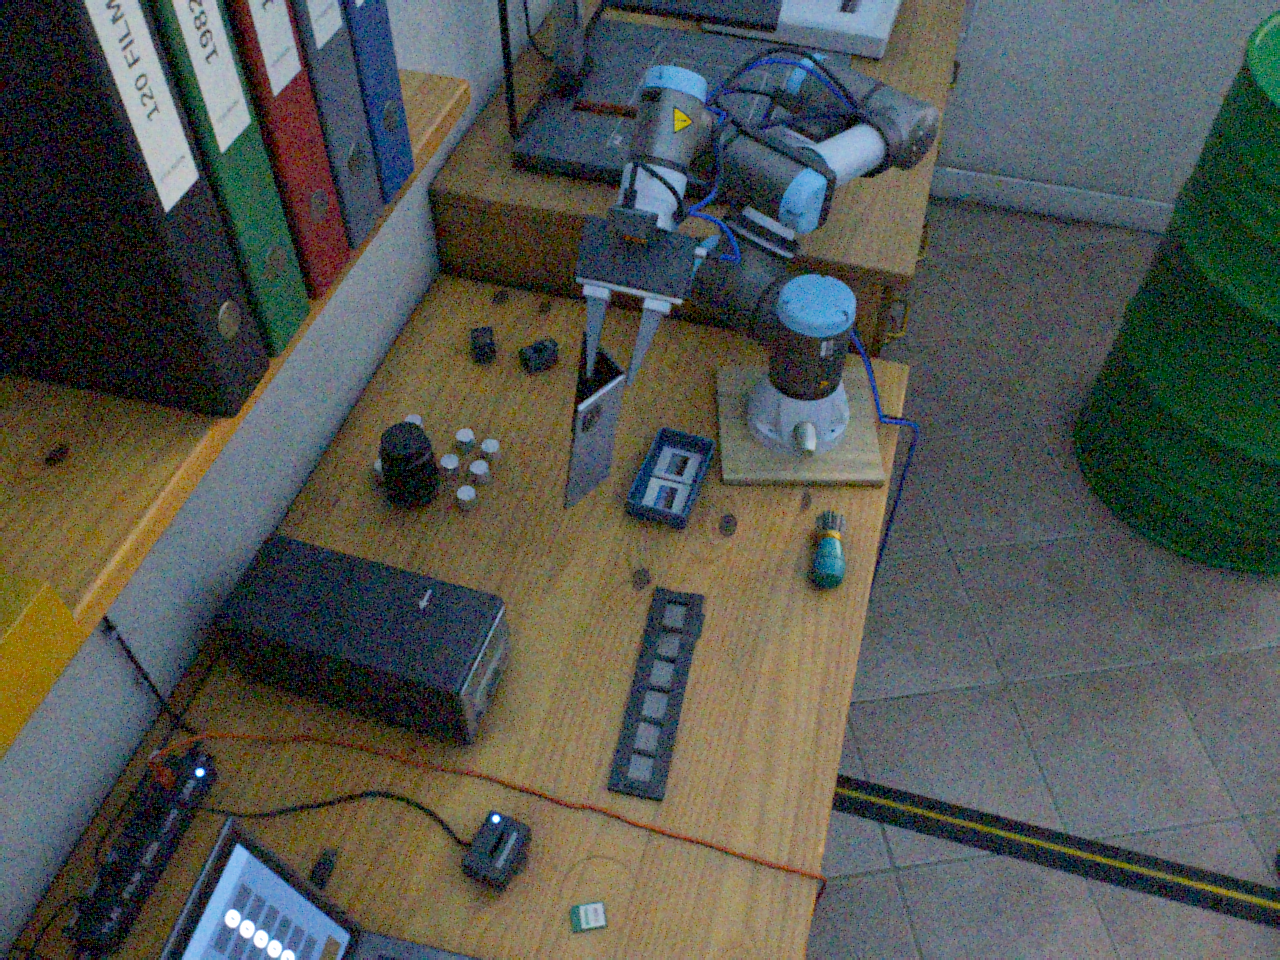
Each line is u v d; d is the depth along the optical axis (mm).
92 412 660
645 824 1072
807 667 1191
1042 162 2854
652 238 1084
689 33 1744
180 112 546
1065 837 1828
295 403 1297
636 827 1073
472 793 1095
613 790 1094
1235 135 1775
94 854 1004
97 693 1045
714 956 995
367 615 1094
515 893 1031
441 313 1562
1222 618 2117
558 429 1417
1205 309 1906
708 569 1275
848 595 1253
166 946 776
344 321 1373
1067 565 2196
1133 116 2700
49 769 1000
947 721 1970
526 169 1551
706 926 1013
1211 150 1862
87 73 485
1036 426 2446
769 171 1093
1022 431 2433
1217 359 1921
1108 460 2263
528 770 1111
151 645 1115
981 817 1848
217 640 1208
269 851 875
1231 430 1974
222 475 1176
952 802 1870
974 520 2269
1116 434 2217
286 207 669
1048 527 2258
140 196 534
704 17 1250
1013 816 1855
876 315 1472
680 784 1103
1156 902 1763
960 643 2076
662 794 1089
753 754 1124
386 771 1109
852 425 1408
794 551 1293
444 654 1066
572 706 1158
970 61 2711
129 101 507
